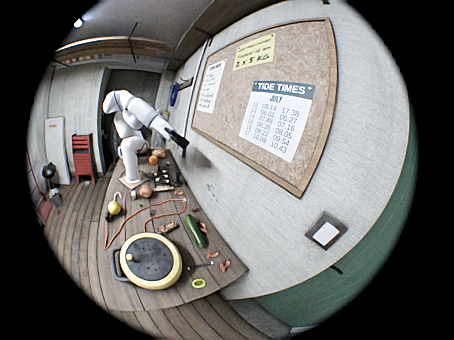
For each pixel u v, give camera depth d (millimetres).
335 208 152
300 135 224
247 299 471
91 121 1025
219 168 503
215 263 341
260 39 272
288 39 194
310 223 194
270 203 297
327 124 167
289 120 244
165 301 124
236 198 414
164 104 1743
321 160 192
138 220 420
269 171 290
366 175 101
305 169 215
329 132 174
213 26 453
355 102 112
